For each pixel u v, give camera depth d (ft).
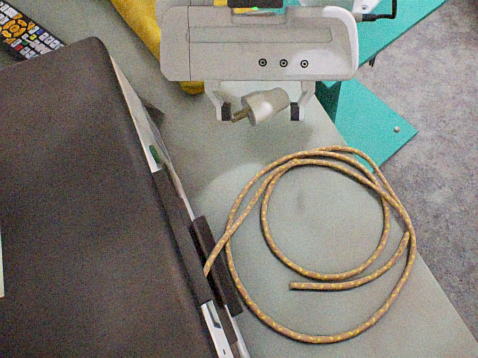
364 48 2.470
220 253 1.261
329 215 1.424
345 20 1.255
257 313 1.261
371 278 1.299
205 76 1.327
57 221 0.849
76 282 0.786
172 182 1.334
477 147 4.184
